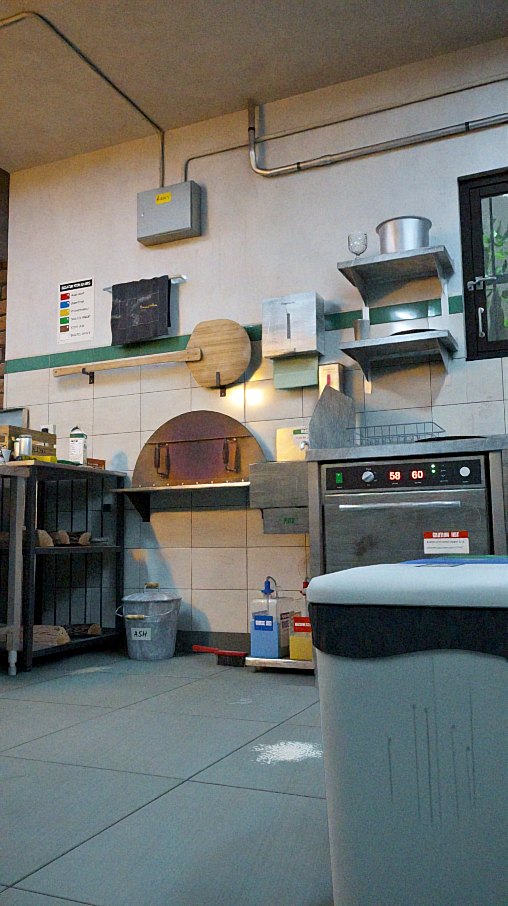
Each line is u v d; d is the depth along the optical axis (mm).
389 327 3424
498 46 3362
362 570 828
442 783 745
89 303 4154
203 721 2240
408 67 3528
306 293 3474
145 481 3803
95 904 1120
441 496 2599
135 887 1171
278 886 1167
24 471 3188
